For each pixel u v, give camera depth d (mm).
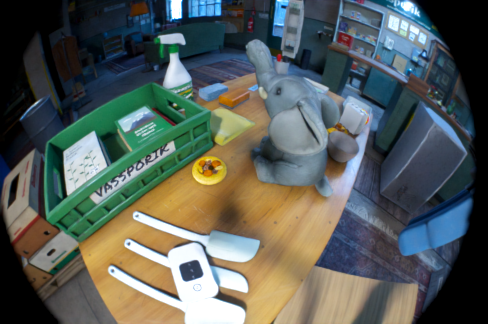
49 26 2257
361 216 1122
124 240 276
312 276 299
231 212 339
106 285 206
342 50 1342
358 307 230
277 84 288
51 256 489
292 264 268
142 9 2144
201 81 2642
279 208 348
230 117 555
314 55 3361
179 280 223
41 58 1212
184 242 290
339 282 282
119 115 458
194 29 3049
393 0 1277
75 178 264
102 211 271
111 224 294
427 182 841
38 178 519
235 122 537
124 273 227
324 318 229
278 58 785
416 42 1484
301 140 286
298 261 272
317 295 268
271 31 3677
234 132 502
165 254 271
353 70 2721
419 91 942
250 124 534
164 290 225
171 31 2715
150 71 3172
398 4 1256
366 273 807
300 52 3549
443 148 637
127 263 246
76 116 2011
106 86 2784
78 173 273
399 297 213
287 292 233
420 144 788
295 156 320
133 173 298
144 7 2155
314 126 241
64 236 560
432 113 751
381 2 1509
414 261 764
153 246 278
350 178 408
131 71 3323
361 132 565
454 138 546
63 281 584
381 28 1774
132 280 221
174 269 236
